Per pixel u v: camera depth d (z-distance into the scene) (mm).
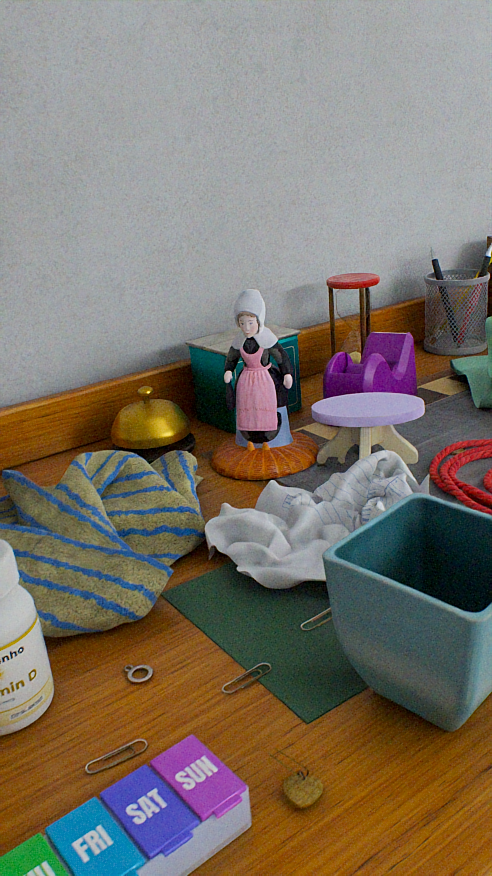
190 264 818
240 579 517
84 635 474
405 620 342
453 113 984
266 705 401
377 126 917
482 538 395
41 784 364
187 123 772
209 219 817
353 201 926
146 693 419
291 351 793
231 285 856
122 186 750
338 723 384
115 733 392
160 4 723
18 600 389
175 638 463
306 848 319
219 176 810
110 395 783
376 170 934
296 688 410
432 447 696
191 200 798
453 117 986
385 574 410
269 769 361
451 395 825
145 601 469
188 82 761
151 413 711
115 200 750
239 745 377
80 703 416
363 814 332
